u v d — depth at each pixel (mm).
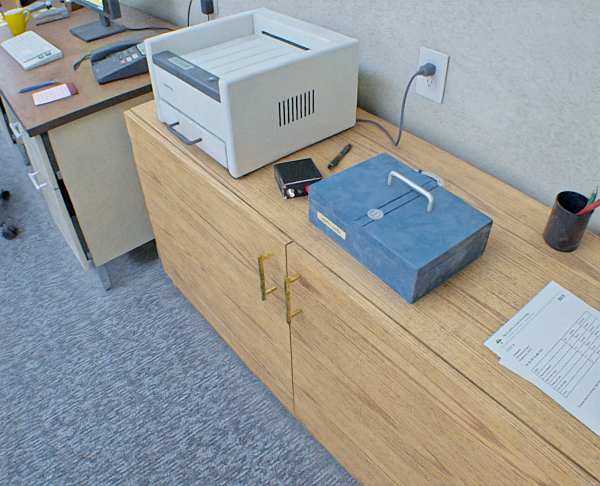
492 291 839
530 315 792
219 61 1172
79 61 1680
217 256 1262
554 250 914
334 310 899
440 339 765
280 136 1107
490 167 1131
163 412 1462
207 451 1368
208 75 1047
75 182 1517
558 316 788
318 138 1193
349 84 1166
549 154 990
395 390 855
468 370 719
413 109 1239
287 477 1310
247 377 1562
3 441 1353
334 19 1305
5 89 1545
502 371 715
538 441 626
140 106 1384
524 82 960
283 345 1179
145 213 1770
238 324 1379
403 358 789
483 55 1007
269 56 1190
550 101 933
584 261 890
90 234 1654
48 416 1431
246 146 1056
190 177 1168
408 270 784
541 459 621
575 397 670
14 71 1670
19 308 1768
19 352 1613
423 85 1171
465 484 809
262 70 980
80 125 1431
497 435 678
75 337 1672
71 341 1659
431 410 791
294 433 1414
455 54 1063
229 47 1246
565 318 784
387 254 814
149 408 1471
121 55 1586
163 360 1608
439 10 1038
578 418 644
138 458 1343
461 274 871
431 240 813
